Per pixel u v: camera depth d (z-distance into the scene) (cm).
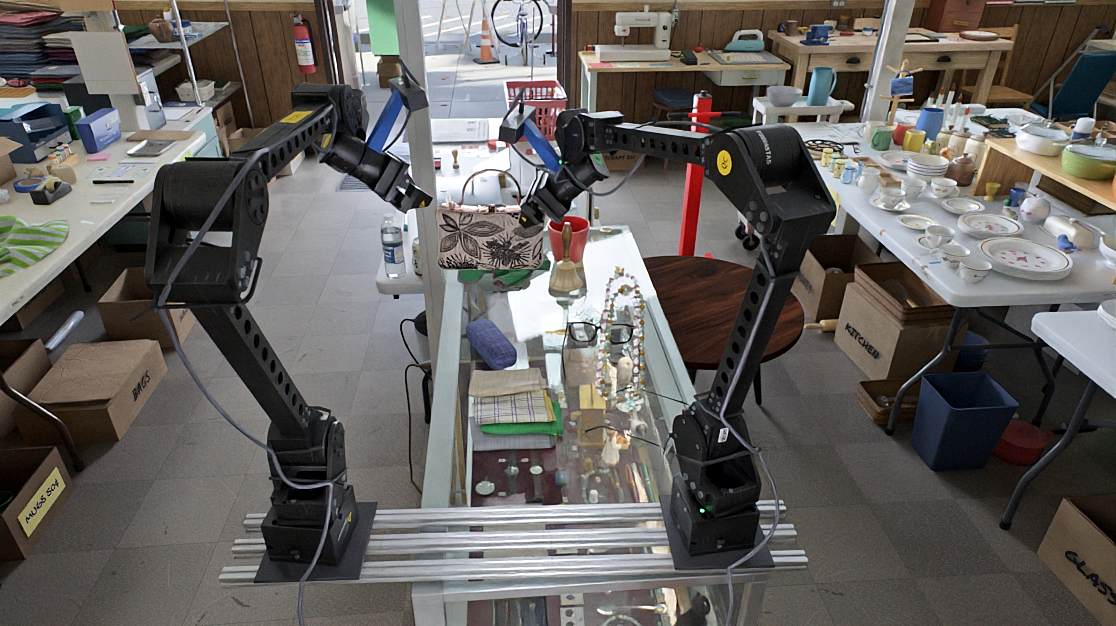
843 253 378.9
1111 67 515.2
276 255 406.5
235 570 99.0
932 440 257.4
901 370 297.3
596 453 188.1
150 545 228.8
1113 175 240.4
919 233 258.7
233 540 230.6
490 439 123.2
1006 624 207.3
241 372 79.5
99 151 327.8
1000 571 223.1
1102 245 236.6
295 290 371.8
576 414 154.4
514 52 905.4
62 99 337.8
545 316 260.7
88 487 250.5
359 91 114.0
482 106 684.3
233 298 68.0
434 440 126.2
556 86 369.2
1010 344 257.9
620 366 172.2
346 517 101.2
